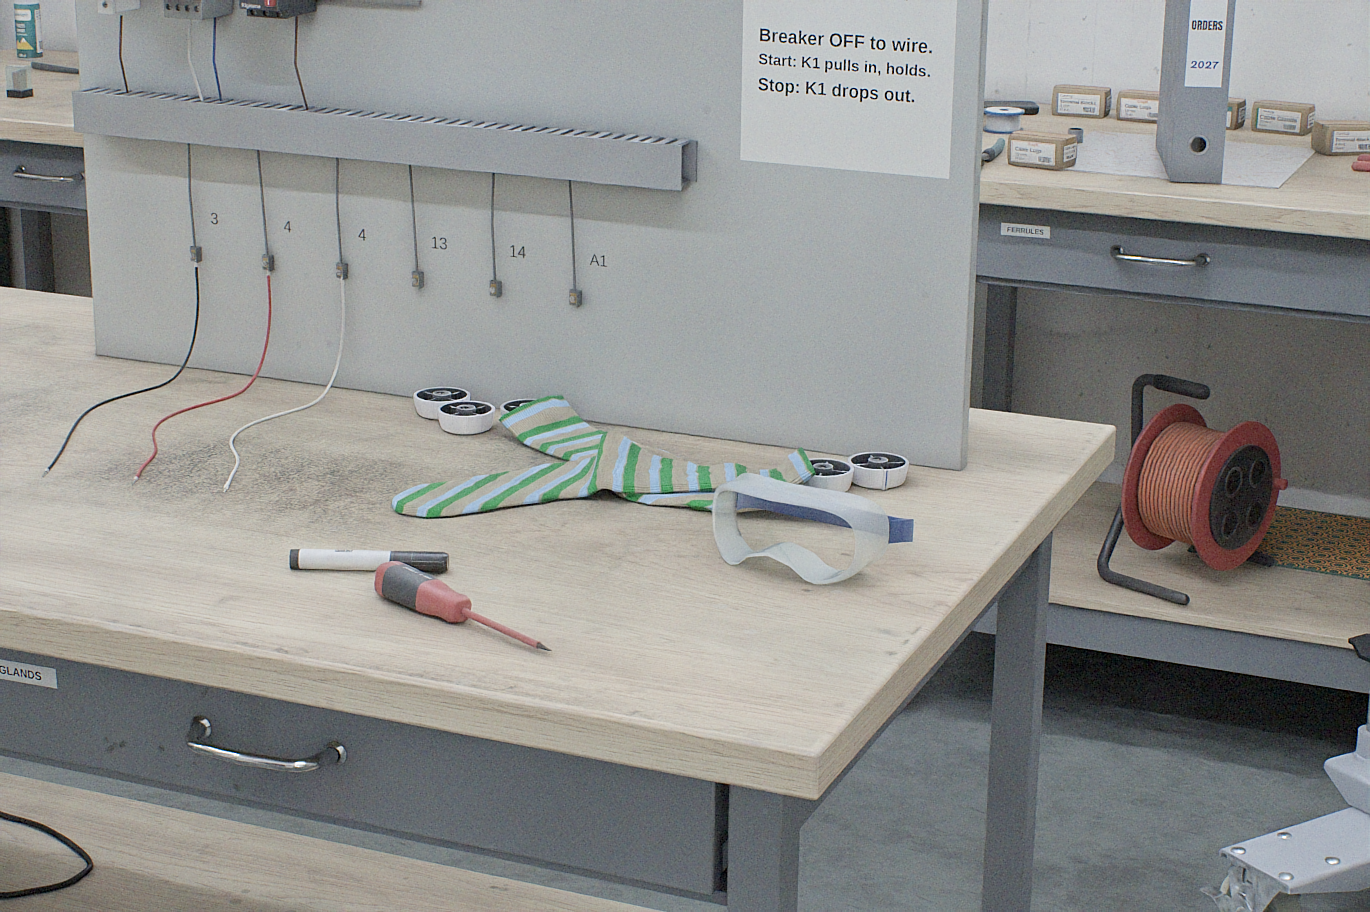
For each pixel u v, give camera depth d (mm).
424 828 2036
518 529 2269
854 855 3613
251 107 2597
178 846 3068
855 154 2398
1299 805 3790
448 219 2590
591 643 2009
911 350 2431
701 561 2195
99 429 2545
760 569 2177
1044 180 3726
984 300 4529
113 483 2380
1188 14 3642
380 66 2572
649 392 2554
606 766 1951
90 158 2742
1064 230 3764
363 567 2156
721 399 2525
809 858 3603
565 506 2332
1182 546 4156
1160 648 3900
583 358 2573
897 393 2449
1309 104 4123
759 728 1854
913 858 3607
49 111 4468
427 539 2241
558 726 1891
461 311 2614
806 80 2397
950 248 2387
